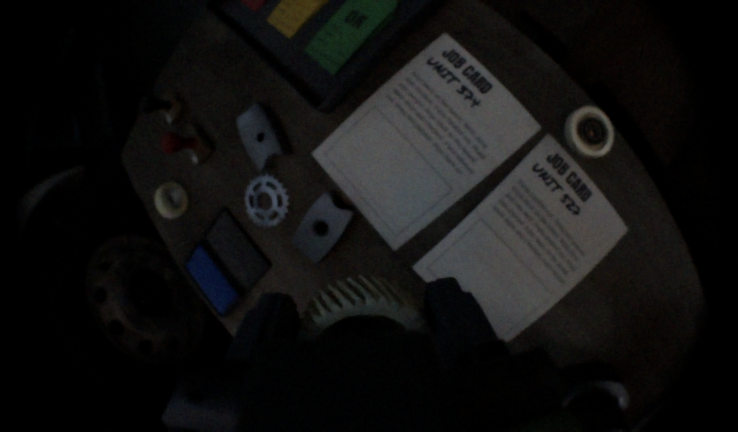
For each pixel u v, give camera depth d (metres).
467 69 0.314
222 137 0.423
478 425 0.051
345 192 0.371
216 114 0.423
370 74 0.350
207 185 0.441
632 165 0.271
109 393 0.654
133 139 0.499
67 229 0.831
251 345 0.088
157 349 0.967
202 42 0.422
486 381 0.062
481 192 0.331
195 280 0.456
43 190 0.743
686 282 0.250
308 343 0.052
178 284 1.180
